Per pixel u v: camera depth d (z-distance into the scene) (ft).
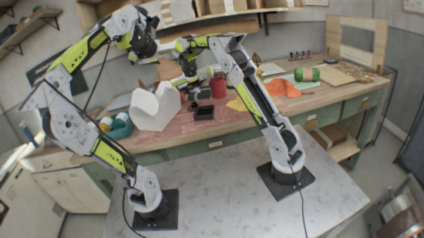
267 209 1.352
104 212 4.055
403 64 3.467
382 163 3.695
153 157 2.408
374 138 4.641
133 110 2.267
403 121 3.880
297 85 2.925
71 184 3.339
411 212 1.332
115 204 1.615
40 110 0.654
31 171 2.970
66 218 3.995
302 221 1.155
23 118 3.963
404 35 3.062
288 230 1.126
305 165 1.661
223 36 1.462
